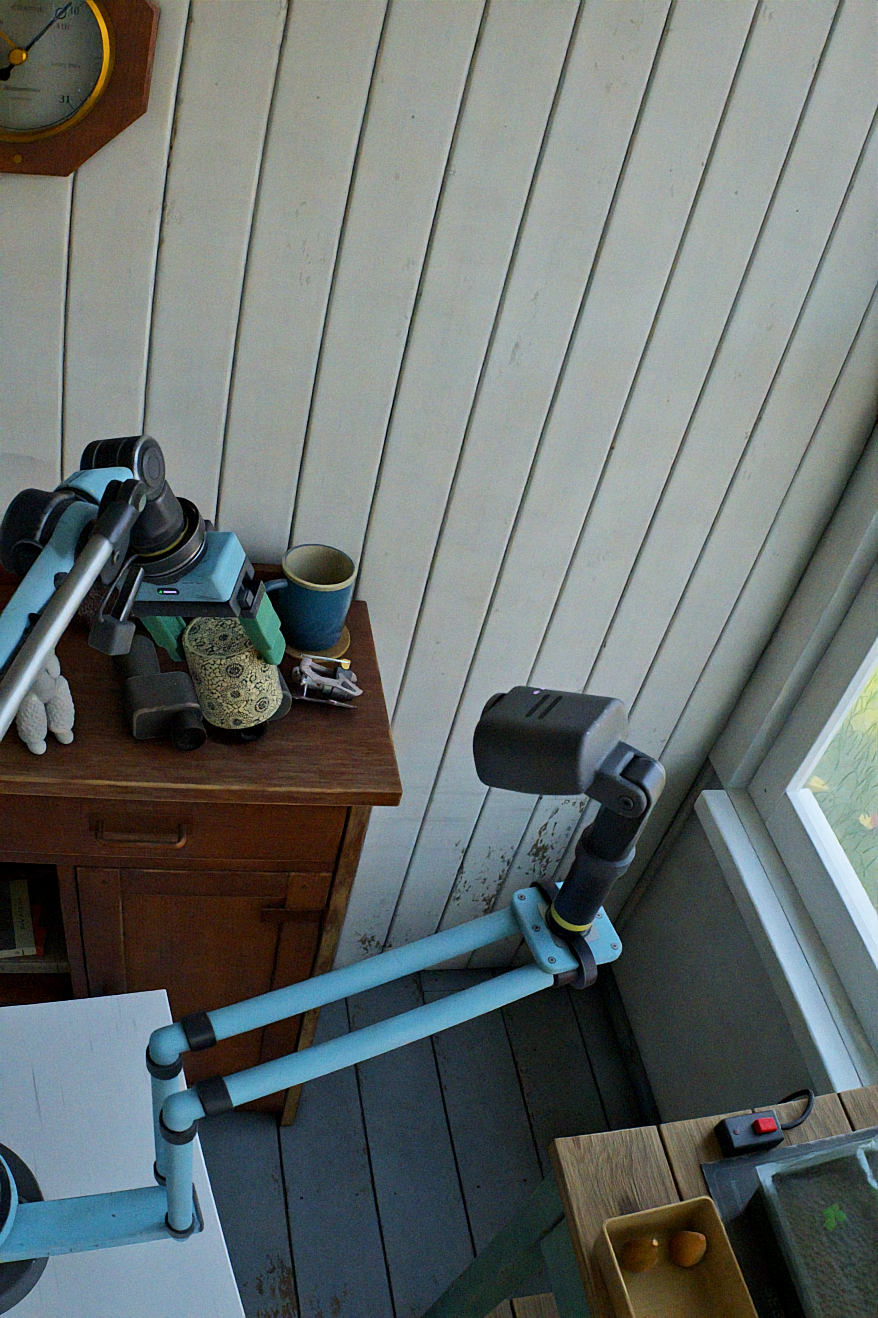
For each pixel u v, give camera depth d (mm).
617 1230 714
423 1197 1465
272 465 1074
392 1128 1553
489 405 1075
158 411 1004
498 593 1253
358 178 884
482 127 871
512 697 564
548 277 987
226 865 1038
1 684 470
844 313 1070
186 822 975
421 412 1067
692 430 1144
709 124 899
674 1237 713
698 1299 689
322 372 1013
